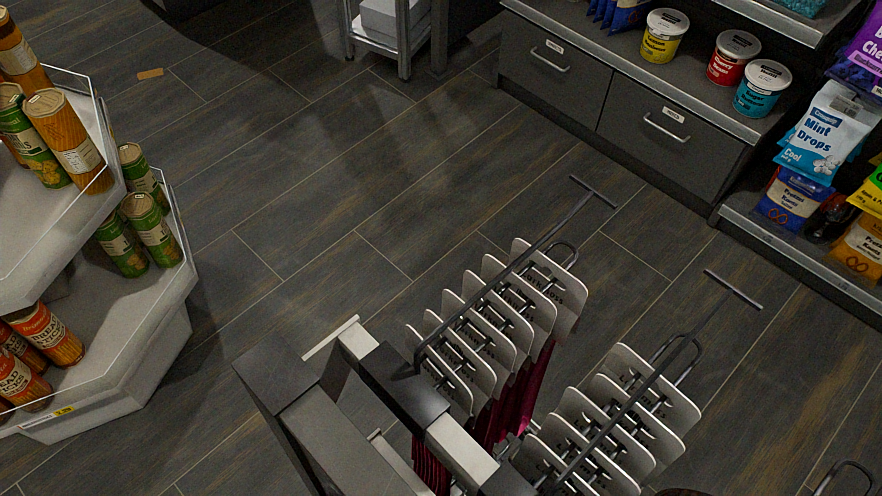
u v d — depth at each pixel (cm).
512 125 249.5
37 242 120.7
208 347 194.0
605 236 218.4
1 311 121.5
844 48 158.3
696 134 197.6
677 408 35.5
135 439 177.6
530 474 36.1
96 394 148.3
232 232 219.2
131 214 150.1
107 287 166.1
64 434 174.4
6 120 120.4
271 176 234.0
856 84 151.5
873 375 188.9
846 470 172.9
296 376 33.8
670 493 39.8
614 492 34.2
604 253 214.3
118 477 171.6
